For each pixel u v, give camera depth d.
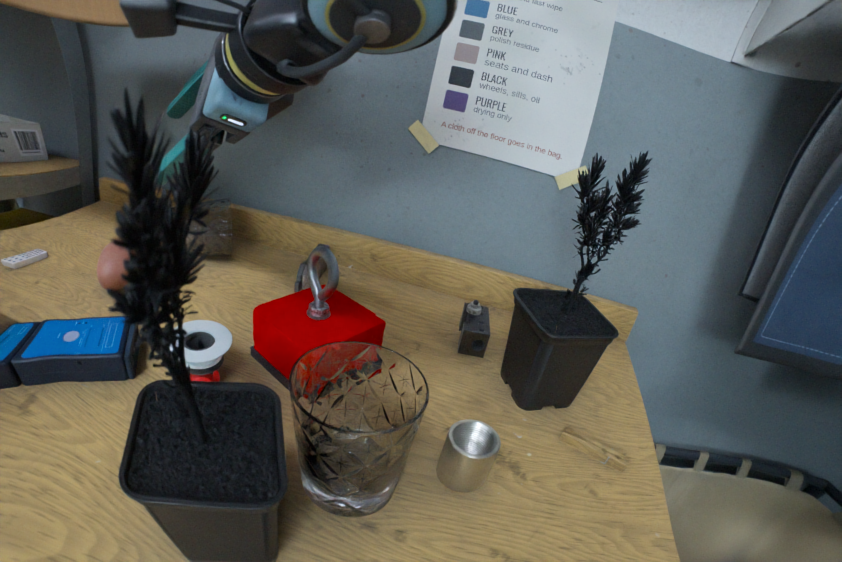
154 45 0.561
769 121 0.407
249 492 0.170
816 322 0.338
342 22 0.157
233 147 0.610
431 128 0.533
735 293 0.511
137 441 0.172
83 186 0.668
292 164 0.600
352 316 0.392
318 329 0.363
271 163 0.607
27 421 0.245
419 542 0.254
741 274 0.498
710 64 0.402
